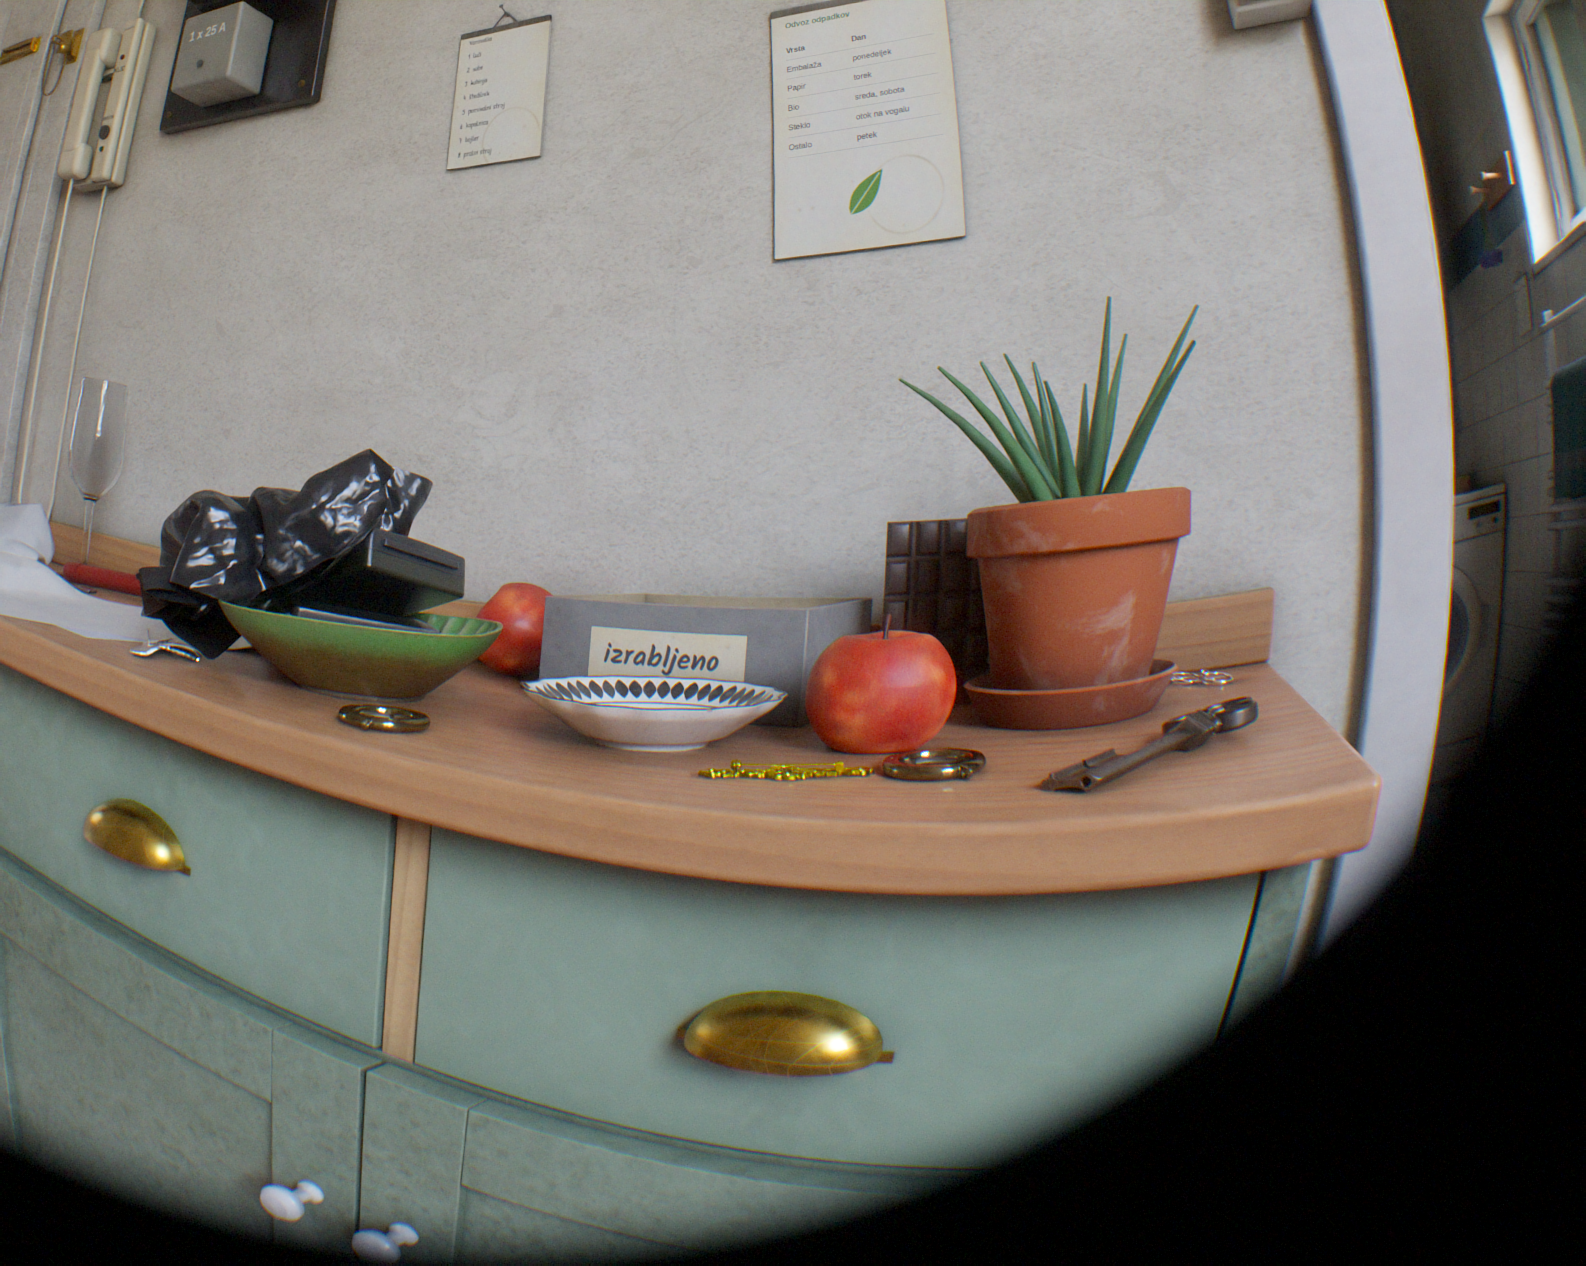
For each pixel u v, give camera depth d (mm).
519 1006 338
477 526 839
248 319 1073
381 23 1131
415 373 934
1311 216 570
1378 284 511
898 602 556
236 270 1110
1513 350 1700
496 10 1048
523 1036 328
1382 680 402
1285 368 546
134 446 1099
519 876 370
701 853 307
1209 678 440
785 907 310
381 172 1049
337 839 421
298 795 443
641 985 319
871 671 409
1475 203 2019
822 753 413
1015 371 586
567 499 807
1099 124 688
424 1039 347
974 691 445
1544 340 1402
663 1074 291
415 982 368
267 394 1020
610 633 573
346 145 1090
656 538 754
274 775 414
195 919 437
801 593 678
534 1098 308
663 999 312
